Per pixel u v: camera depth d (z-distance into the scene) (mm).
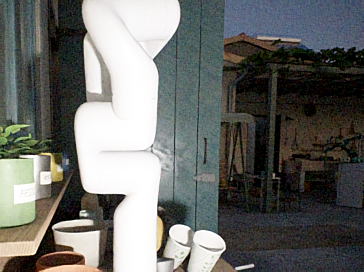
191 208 2115
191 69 2035
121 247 672
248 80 7312
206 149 2029
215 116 2060
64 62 2029
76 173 2092
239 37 8499
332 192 8703
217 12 2004
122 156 660
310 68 5683
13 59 1074
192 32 2015
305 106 9005
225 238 4122
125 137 594
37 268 686
